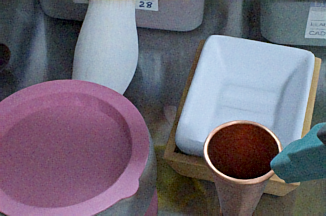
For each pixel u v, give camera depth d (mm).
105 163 495
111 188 467
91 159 498
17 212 457
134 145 489
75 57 566
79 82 526
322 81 618
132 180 471
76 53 564
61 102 527
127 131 505
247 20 668
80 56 559
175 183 555
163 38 655
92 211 456
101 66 554
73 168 493
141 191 478
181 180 556
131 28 558
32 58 642
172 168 563
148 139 492
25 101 516
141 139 492
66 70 632
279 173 310
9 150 504
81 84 525
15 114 516
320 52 640
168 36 657
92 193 480
